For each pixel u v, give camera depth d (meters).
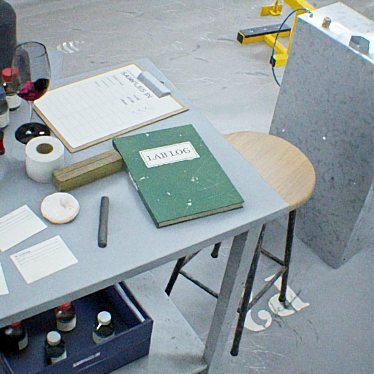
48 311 1.853
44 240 1.222
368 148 2.065
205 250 2.405
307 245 2.478
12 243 1.204
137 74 1.642
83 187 1.337
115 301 1.863
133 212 1.305
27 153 1.304
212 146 1.483
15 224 1.239
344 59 1.993
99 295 1.921
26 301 1.115
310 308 2.267
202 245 1.285
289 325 2.203
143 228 1.277
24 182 1.325
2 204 1.273
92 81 1.598
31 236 1.224
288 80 2.213
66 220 1.255
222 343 1.732
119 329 1.843
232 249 1.492
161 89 1.583
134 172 1.362
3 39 1.611
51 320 1.832
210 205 1.321
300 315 2.240
